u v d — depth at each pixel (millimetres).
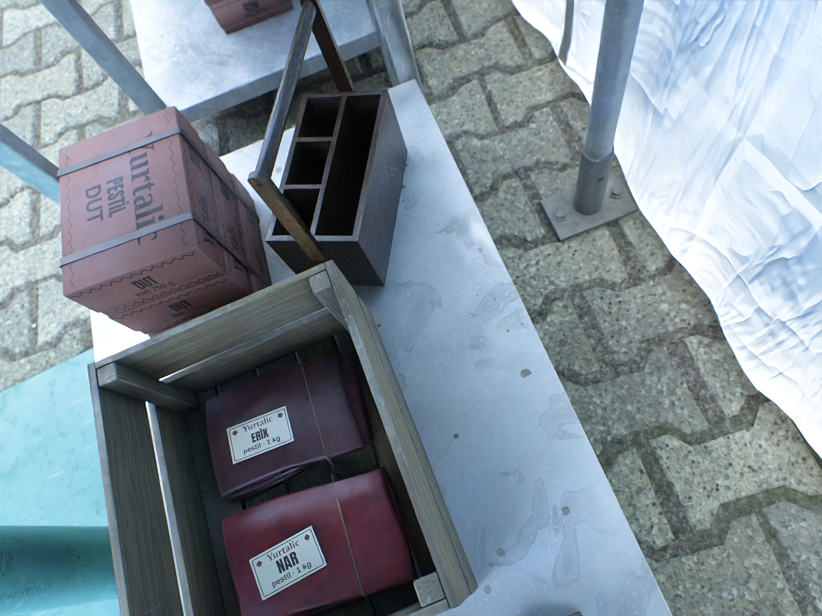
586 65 763
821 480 627
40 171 631
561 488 489
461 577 396
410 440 446
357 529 463
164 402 518
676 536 631
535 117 880
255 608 454
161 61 887
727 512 632
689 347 706
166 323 545
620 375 709
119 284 463
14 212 986
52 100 1082
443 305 573
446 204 619
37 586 520
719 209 562
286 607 449
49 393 816
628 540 465
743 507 631
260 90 858
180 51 888
